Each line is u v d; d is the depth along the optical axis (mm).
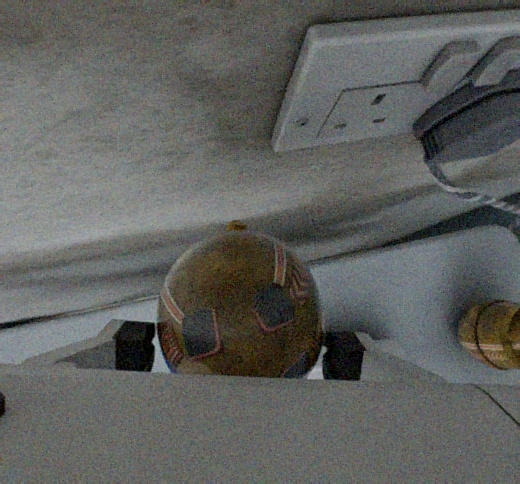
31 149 154
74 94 126
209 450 55
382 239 989
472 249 391
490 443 62
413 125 199
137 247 394
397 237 1036
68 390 66
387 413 68
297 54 133
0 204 202
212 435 59
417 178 371
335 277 364
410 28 122
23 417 58
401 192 423
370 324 360
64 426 57
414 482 52
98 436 56
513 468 56
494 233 398
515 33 133
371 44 122
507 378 368
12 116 129
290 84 146
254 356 97
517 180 525
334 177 301
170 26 106
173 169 211
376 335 358
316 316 114
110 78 122
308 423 64
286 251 127
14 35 96
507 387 82
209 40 116
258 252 117
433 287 376
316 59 123
